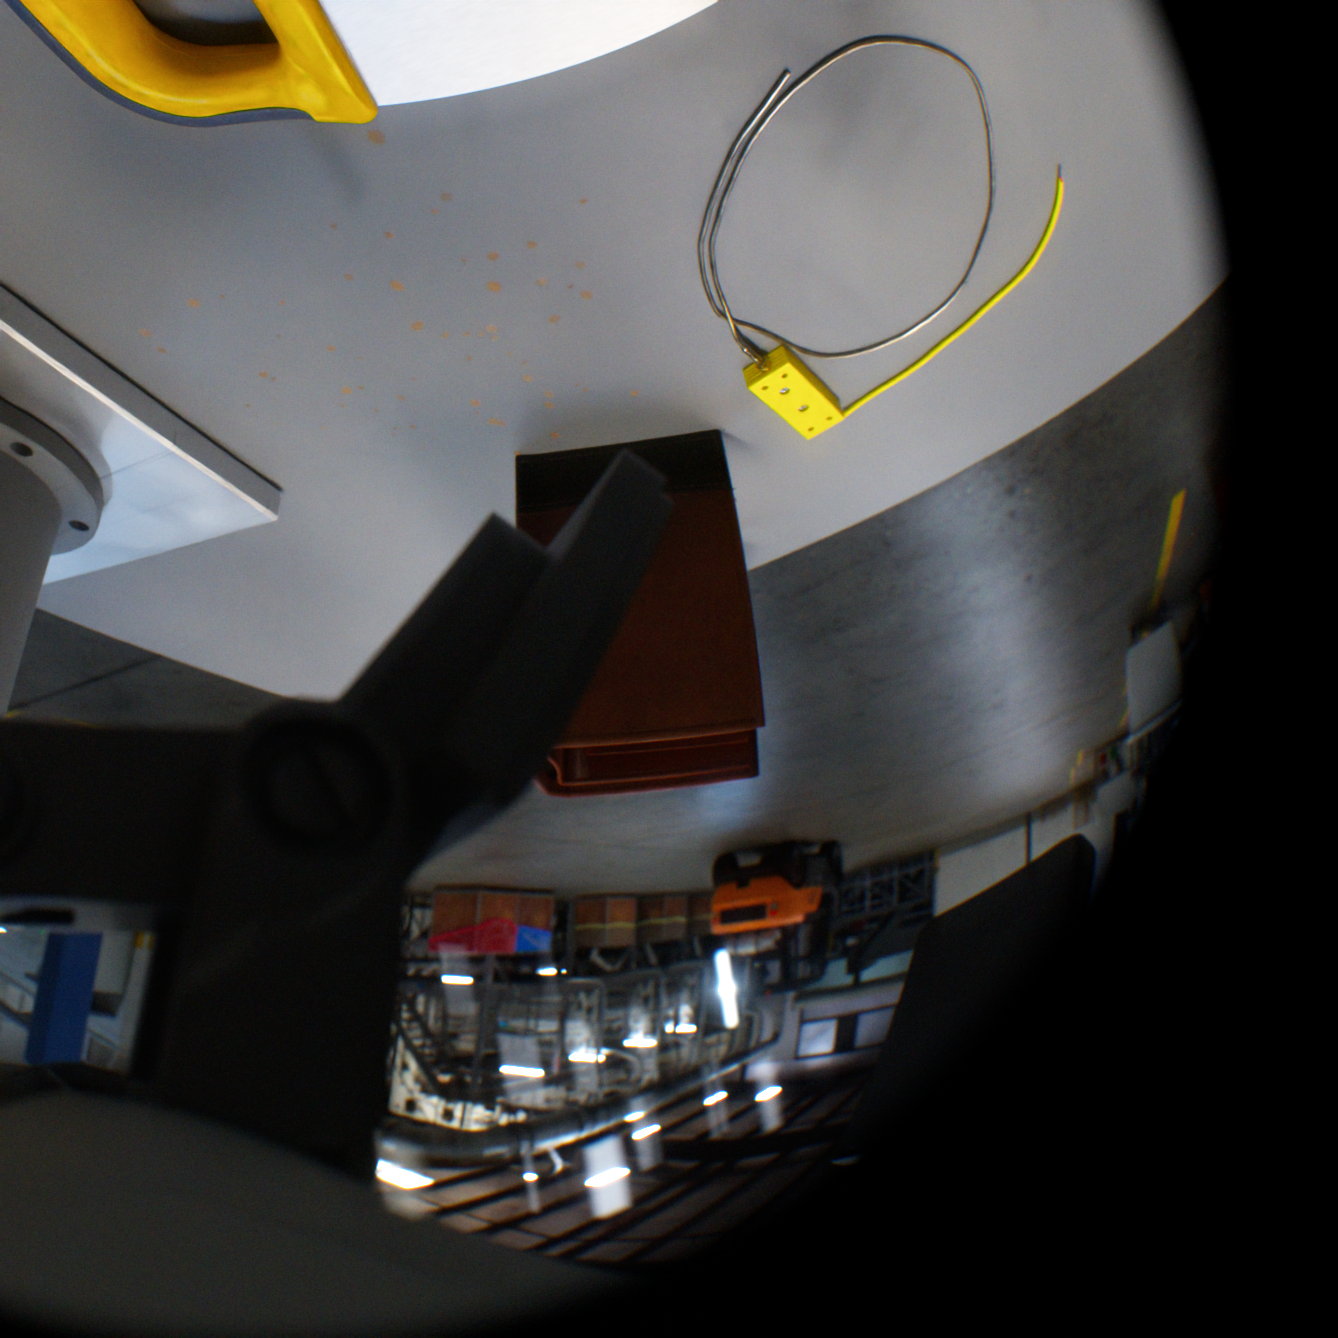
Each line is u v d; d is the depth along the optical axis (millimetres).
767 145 162
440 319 228
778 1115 12111
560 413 254
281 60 154
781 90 149
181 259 224
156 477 295
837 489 265
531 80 163
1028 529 1496
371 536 338
